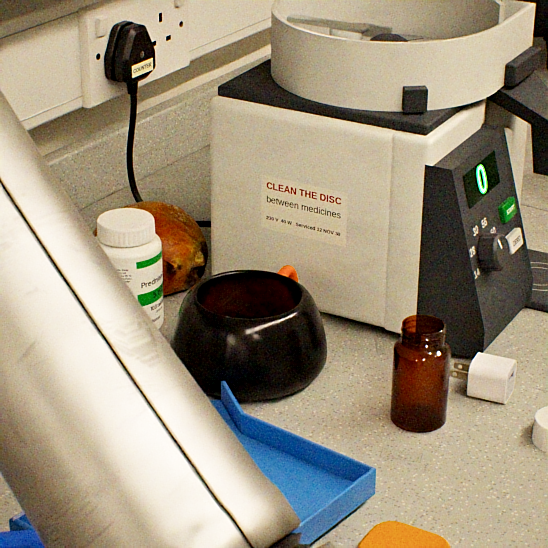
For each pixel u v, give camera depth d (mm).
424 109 1088
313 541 903
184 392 447
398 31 1255
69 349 436
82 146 1363
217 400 1047
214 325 1049
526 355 1133
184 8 1382
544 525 933
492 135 1137
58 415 431
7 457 442
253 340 1043
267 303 1135
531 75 1189
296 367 1058
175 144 1483
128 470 427
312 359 1068
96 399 432
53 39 1251
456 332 1116
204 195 1414
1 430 440
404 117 1085
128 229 1118
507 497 961
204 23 1431
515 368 1074
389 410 1058
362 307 1150
